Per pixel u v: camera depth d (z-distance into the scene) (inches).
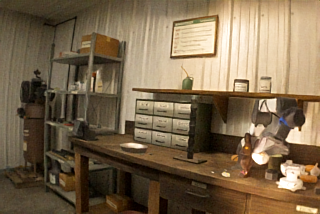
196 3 83.39
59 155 103.21
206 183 49.90
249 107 71.86
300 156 61.60
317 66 60.80
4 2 107.24
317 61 60.81
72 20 130.03
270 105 43.76
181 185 53.29
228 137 73.33
